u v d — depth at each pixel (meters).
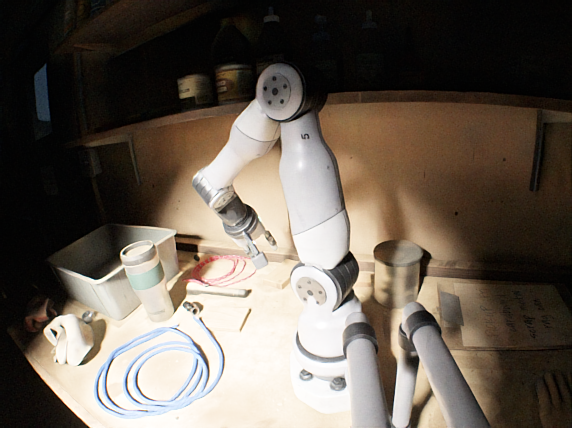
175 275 0.779
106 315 0.594
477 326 0.549
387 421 0.115
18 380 1.033
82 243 0.755
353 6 0.563
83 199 1.092
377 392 0.131
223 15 0.632
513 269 0.678
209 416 0.389
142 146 0.864
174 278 0.774
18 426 0.731
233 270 0.800
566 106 0.344
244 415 0.397
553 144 0.567
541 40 0.486
